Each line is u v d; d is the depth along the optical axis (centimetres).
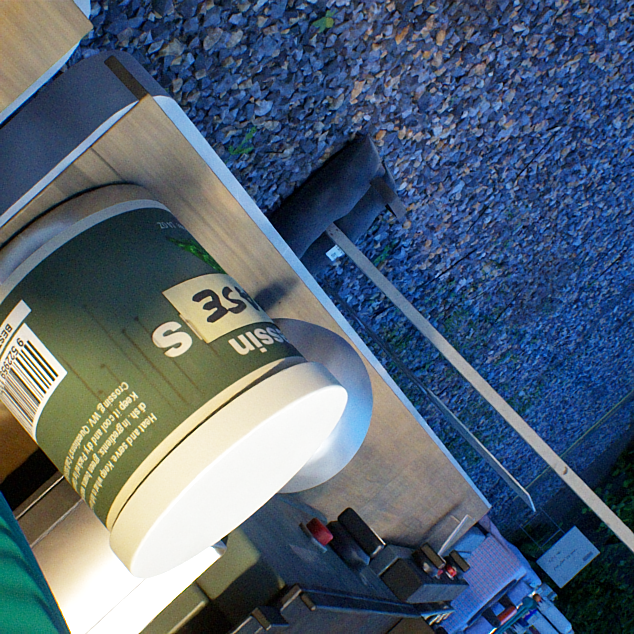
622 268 609.5
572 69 334.2
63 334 42.4
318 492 110.0
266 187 254.9
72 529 52.6
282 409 41.2
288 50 220.7
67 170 42.9
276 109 233.3
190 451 40.5
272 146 244.3
